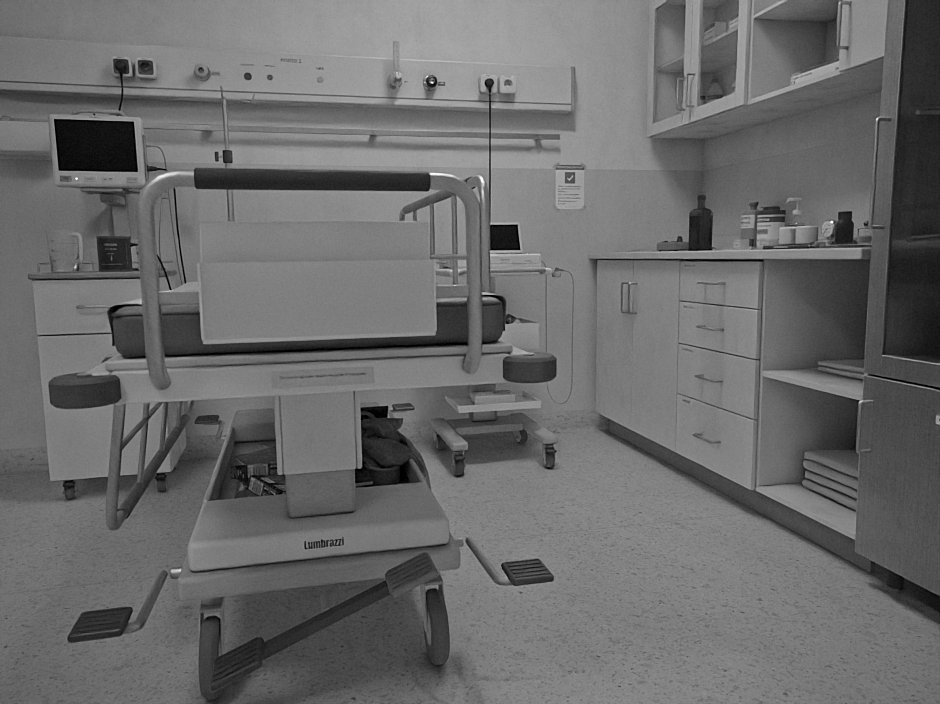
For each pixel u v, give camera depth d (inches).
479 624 71.26
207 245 42.69
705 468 113.23
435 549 63.06
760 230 121.84
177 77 120.71
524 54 136.94
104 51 117.82
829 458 92.21
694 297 108.88
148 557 88.57
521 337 122.13
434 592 64.20
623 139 143.55
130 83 119.23
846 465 89.17
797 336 95.79
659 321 119.55
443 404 141.63
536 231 141.72
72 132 109.56
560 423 147.74
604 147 142.84
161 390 44.27
